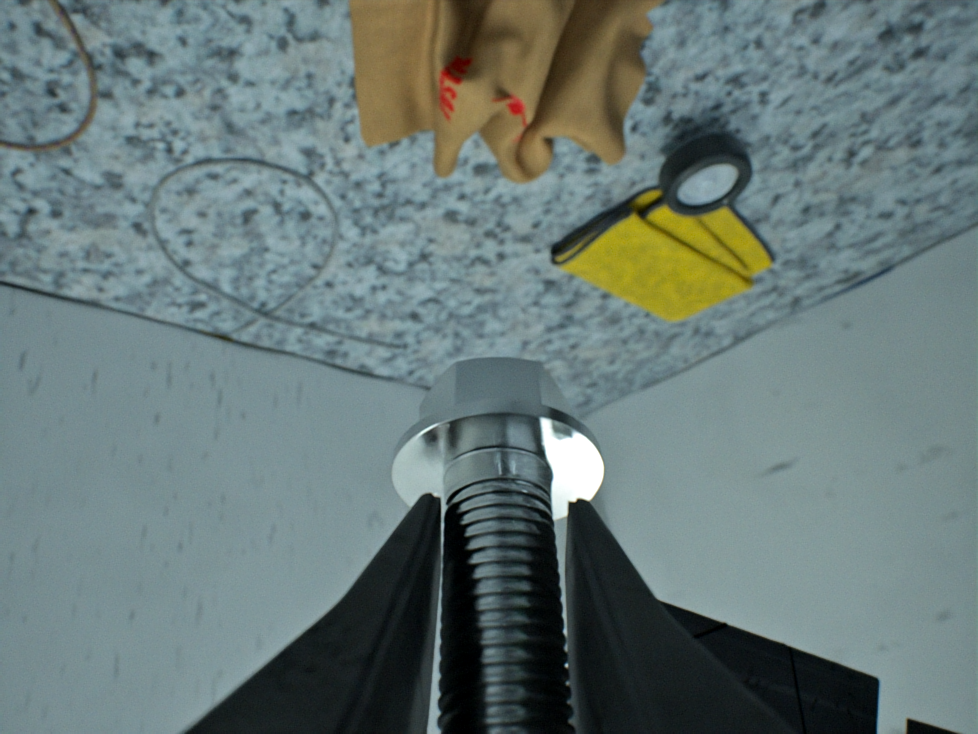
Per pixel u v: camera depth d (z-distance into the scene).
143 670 0.452
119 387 0.524
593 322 0.671
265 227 0.482
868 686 0.160
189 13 0.336
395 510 0.653
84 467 0.482
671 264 0.562
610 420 0.869
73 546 0.457
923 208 0.572
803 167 0.503
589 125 0.343
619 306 0.650
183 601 0.489
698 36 0.387
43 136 0.390
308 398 0.641
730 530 0.718
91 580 0.455
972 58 0.432
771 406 0.714
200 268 0.514
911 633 0.576
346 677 0.053
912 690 0.568
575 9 0.340
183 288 0.533
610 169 0.476
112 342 0.536
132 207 0.448
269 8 0.339
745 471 0.720
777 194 0.527
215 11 0.337
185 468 0.532
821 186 0.526
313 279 0.540
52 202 0.436
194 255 0.500
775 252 0.601
